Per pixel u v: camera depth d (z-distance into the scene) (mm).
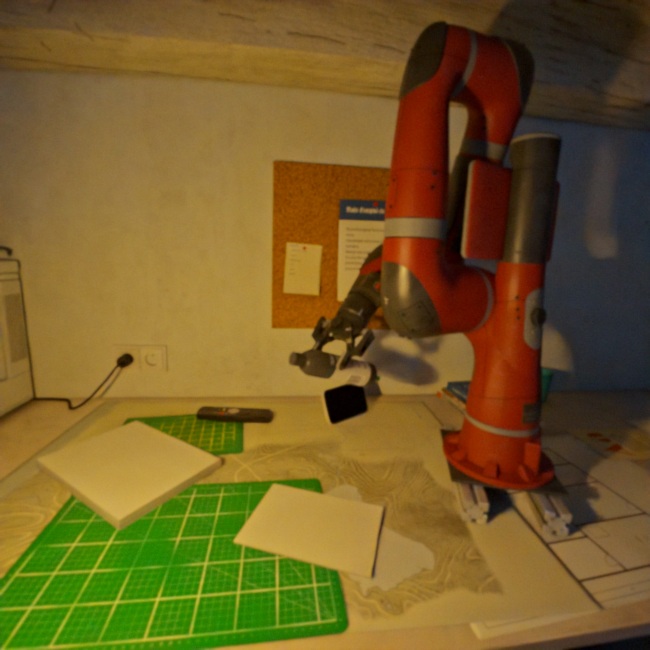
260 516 578
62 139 912
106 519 554
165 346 1035
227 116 954
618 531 570
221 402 1038
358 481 690
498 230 615
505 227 623
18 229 937
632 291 1214
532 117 1059
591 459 792
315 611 424
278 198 989
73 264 971
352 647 386
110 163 938
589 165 1110
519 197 594
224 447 790
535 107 975
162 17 724
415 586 465
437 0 785
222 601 431
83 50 769
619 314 1224
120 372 1041
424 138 534
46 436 803
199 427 877
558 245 1146
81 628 387
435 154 538
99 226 963
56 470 645
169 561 485
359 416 981
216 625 401
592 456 805
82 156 926
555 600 447
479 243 600
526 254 599
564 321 1200
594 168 1114
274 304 1041
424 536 553
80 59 808
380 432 893
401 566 496
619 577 482
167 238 991
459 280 611
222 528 551
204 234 1002
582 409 1078
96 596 427
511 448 629
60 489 625
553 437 893
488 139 627
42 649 362
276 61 804
